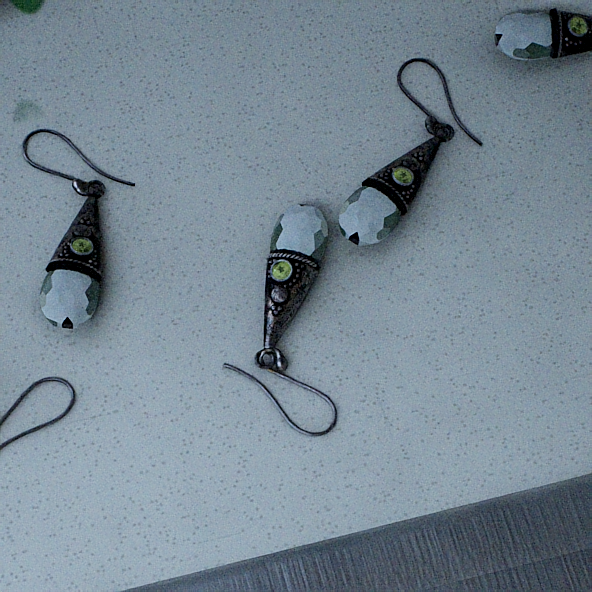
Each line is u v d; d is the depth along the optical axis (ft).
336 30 1.363
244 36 1.361
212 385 1.241
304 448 1.221
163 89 1.342
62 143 1.323
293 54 1.355
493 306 1.266
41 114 1.333
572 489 1.195
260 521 1.199
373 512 1.201
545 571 1.175
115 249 1.286
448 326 1.259
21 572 1.184
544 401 1.235
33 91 1.341
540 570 1.175
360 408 1.233
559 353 1.250
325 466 1.215
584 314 1.263
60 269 1.251
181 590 1.165
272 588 1.165
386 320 1.262
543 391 1.238
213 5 1.373
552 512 1.187
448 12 1.370
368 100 1.338
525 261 1.281
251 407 1.234
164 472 1.214
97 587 1.179
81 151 1.320
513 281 1.274
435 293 1.270
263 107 1.335
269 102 1.337
